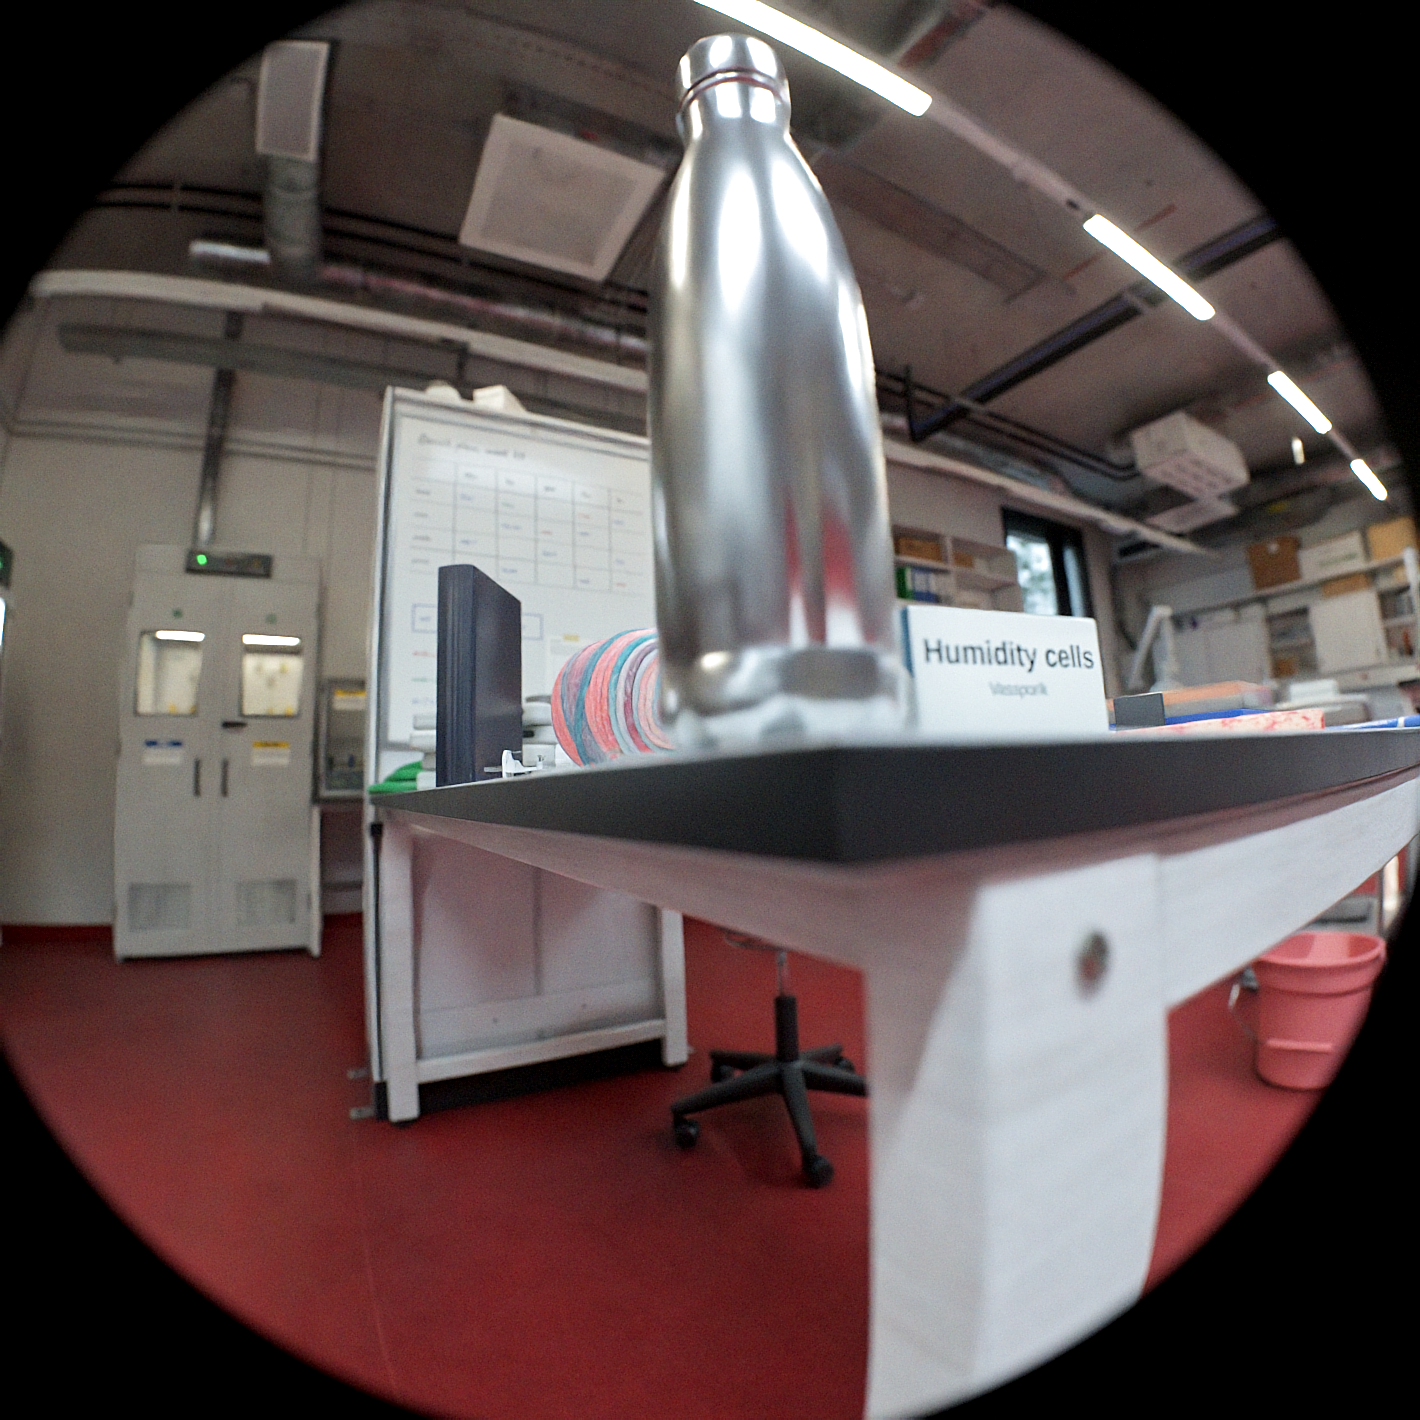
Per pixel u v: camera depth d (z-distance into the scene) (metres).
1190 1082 1.333
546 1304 0.845
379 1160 1.242
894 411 5.153
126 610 3.363
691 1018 2.109
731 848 0.113
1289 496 5.798
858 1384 0.661
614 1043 1.634
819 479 0.165
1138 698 0.356
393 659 1.571
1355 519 5.658
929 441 5.418
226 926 2.945
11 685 3.039
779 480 0.164
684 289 0.181
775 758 0.102
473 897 1.590
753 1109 1.462
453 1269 0.917
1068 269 3.751
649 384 0.197
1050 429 5.722
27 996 2.053
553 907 1.674
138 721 2.896
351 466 4.007
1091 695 0.238
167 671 3.361
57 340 3.291
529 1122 1.427
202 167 2.723
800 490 0.163
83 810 3.137
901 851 0.091
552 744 0.840
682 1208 1.088
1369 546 5.539
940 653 0.218
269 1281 0.829
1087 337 3.682
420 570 1.630
